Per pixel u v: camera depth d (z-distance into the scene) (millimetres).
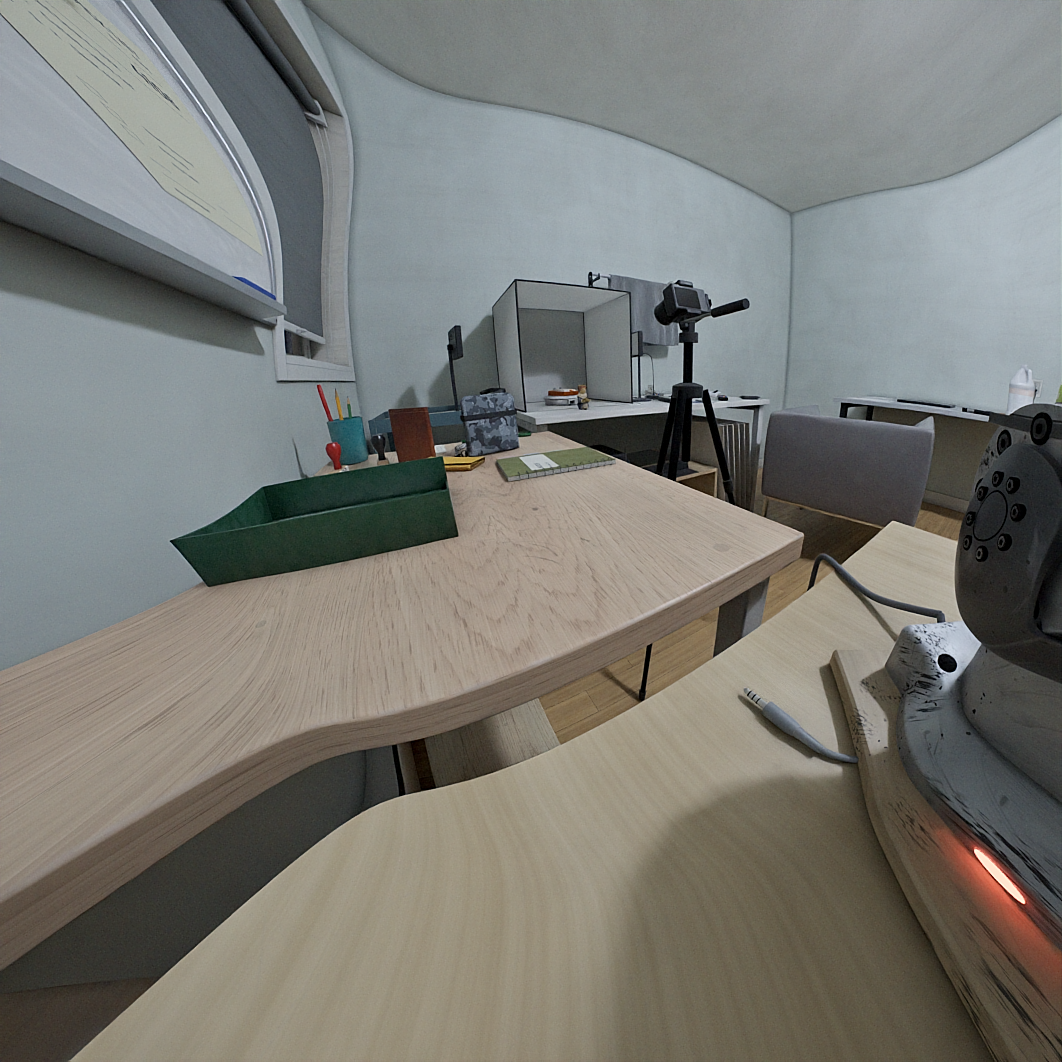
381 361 1307
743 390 2701
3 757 97
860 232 2101
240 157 384
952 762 67
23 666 127
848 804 79
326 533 233
